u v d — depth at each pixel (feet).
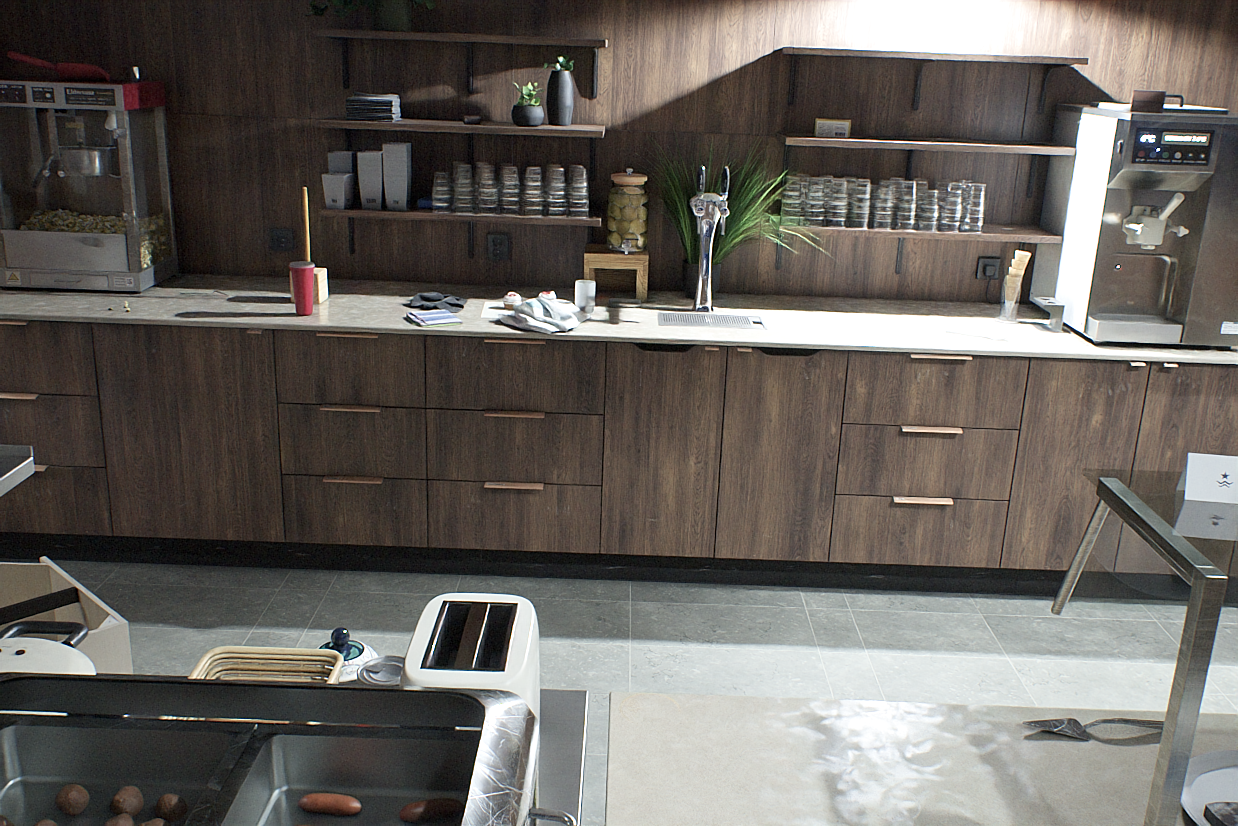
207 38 13.927
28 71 14.060
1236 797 5.002
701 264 13.553
